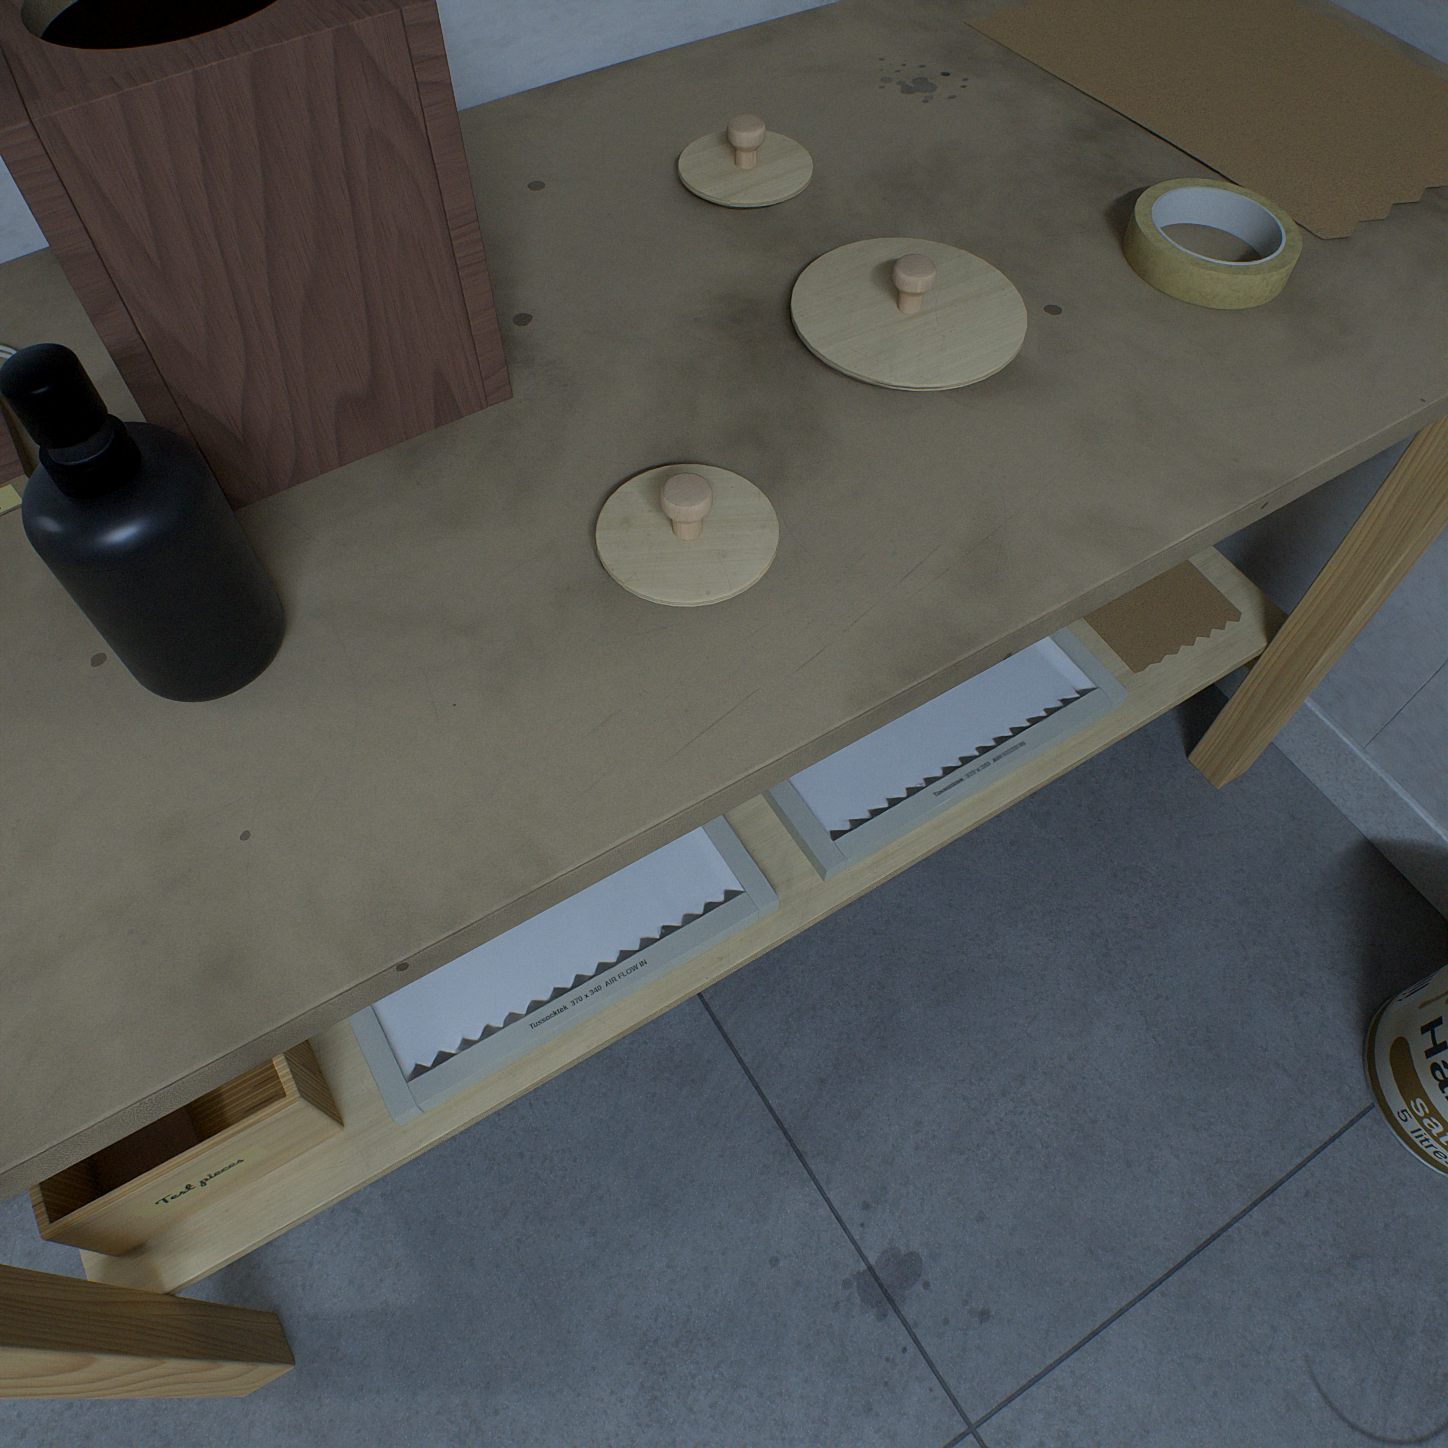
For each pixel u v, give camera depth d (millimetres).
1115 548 510
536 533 514
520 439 549
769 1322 997
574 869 422
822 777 1030
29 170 364
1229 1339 984
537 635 482
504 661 474
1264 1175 1064
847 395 567
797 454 543
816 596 494
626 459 541
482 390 550
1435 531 927
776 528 498
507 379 554
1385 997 1162
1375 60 776
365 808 435
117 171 381
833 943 1200
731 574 483
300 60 387
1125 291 617
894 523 518
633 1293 1010
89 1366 657
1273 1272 1015
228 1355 840
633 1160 1076
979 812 1020
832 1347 985
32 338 597
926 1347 984
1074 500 527
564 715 459
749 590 495
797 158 667
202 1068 380
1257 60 771
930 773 1027
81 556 371
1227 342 593
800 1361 979
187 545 390
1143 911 1219
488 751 449
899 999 1165
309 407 502
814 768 1036
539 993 908
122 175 383
